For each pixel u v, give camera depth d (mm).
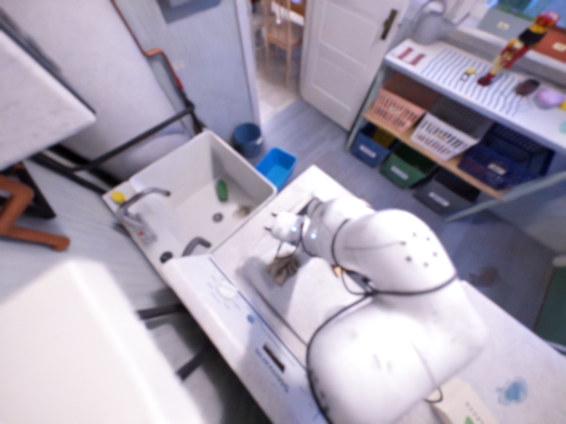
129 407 67
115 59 587
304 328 540
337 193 725
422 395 139
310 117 2197
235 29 1228
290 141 2039
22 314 77
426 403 488
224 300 467
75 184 674
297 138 2060
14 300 79
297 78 2482
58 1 448
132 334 83
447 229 1682
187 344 490
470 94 1040
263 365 390
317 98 2136
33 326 76
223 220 1067
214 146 994
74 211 542
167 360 398
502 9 1007
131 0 839
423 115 1561
